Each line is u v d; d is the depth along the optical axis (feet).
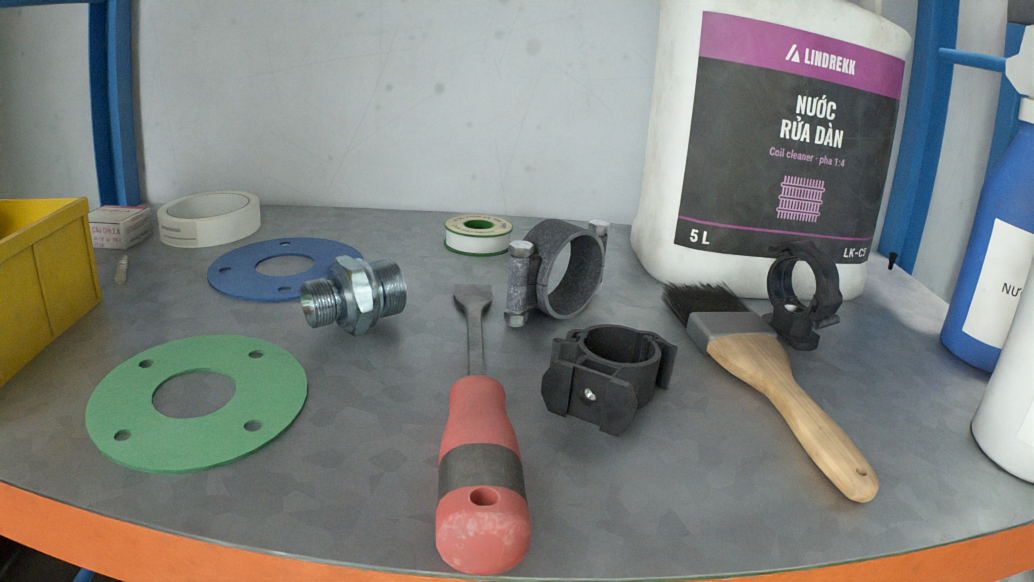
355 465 0.766
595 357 0.908
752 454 0.828
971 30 1.527
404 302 1.115
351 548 0.630
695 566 0.629
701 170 1.272
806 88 1.163
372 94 1.721
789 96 1.172
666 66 1.337
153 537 0.620
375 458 0.784
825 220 1.294
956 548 0.634
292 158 1.802
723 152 1.239
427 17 1.625
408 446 0.814
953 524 0.650
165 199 1.854
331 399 0.901
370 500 0.708
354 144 1.785
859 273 1.373
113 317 1.072
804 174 1.246
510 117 1.749
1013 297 0.981
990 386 0.819
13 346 0.827
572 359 0.962
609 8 1.605
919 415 0.917
